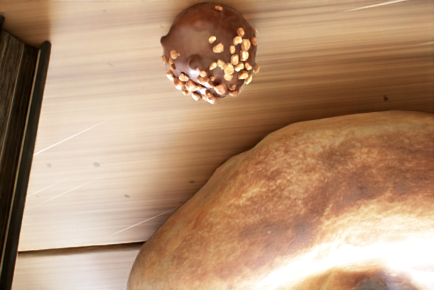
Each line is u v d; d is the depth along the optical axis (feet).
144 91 1.246
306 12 1.168
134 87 1.241
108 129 1.287
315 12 1.168
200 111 1.268
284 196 1.183
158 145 1.306
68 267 1.465
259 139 1.300
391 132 1.173
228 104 1.260
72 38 1.191
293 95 1.251
